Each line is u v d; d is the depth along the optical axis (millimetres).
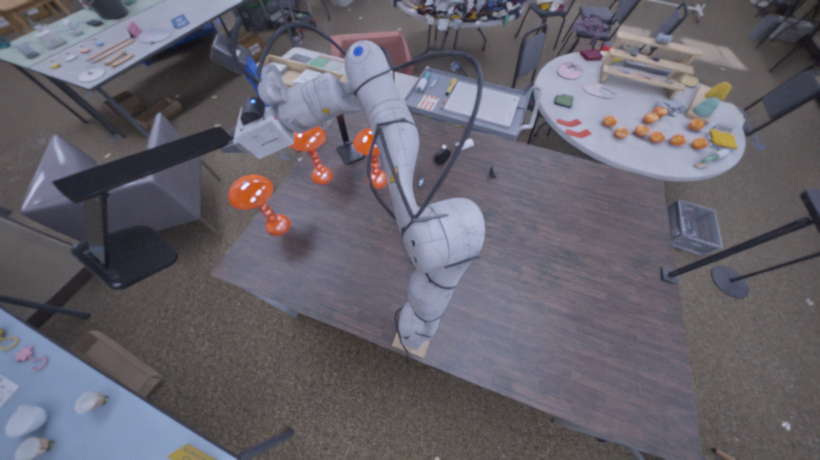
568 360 947
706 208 2201
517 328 999
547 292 1071
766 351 1802
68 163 1646
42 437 915
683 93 2046
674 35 4110
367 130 1093
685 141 1688
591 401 885
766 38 3856
